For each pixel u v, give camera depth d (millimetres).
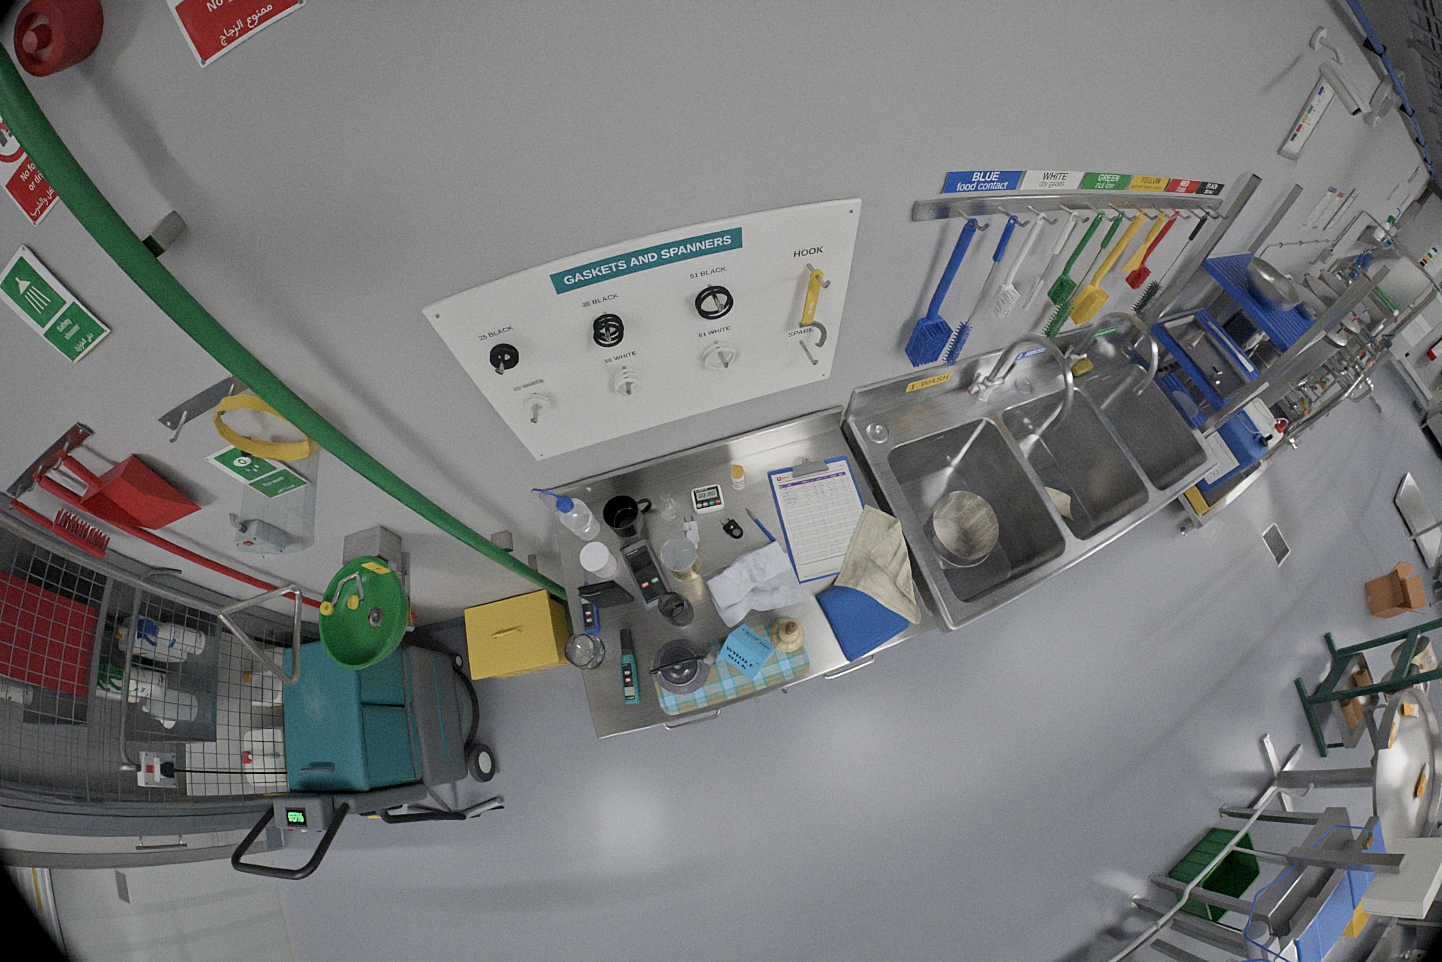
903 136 591
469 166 444
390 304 547
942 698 1636
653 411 968
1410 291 1807
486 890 1200
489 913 1143
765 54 444
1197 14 400
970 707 1604
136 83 147
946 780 1453
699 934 1159
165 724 675
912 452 1324
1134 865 1101
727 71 452
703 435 1142
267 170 318
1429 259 1714
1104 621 1729
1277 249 1317
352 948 911
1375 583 1421
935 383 1263
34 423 264
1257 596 1655
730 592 1010
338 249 444
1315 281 1419
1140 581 1808
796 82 485
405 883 1157
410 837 1281
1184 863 1015
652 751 1569
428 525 1068
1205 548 1852
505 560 1168
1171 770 1298
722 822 1416
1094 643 1681
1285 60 456
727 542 1119
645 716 901
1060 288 966
